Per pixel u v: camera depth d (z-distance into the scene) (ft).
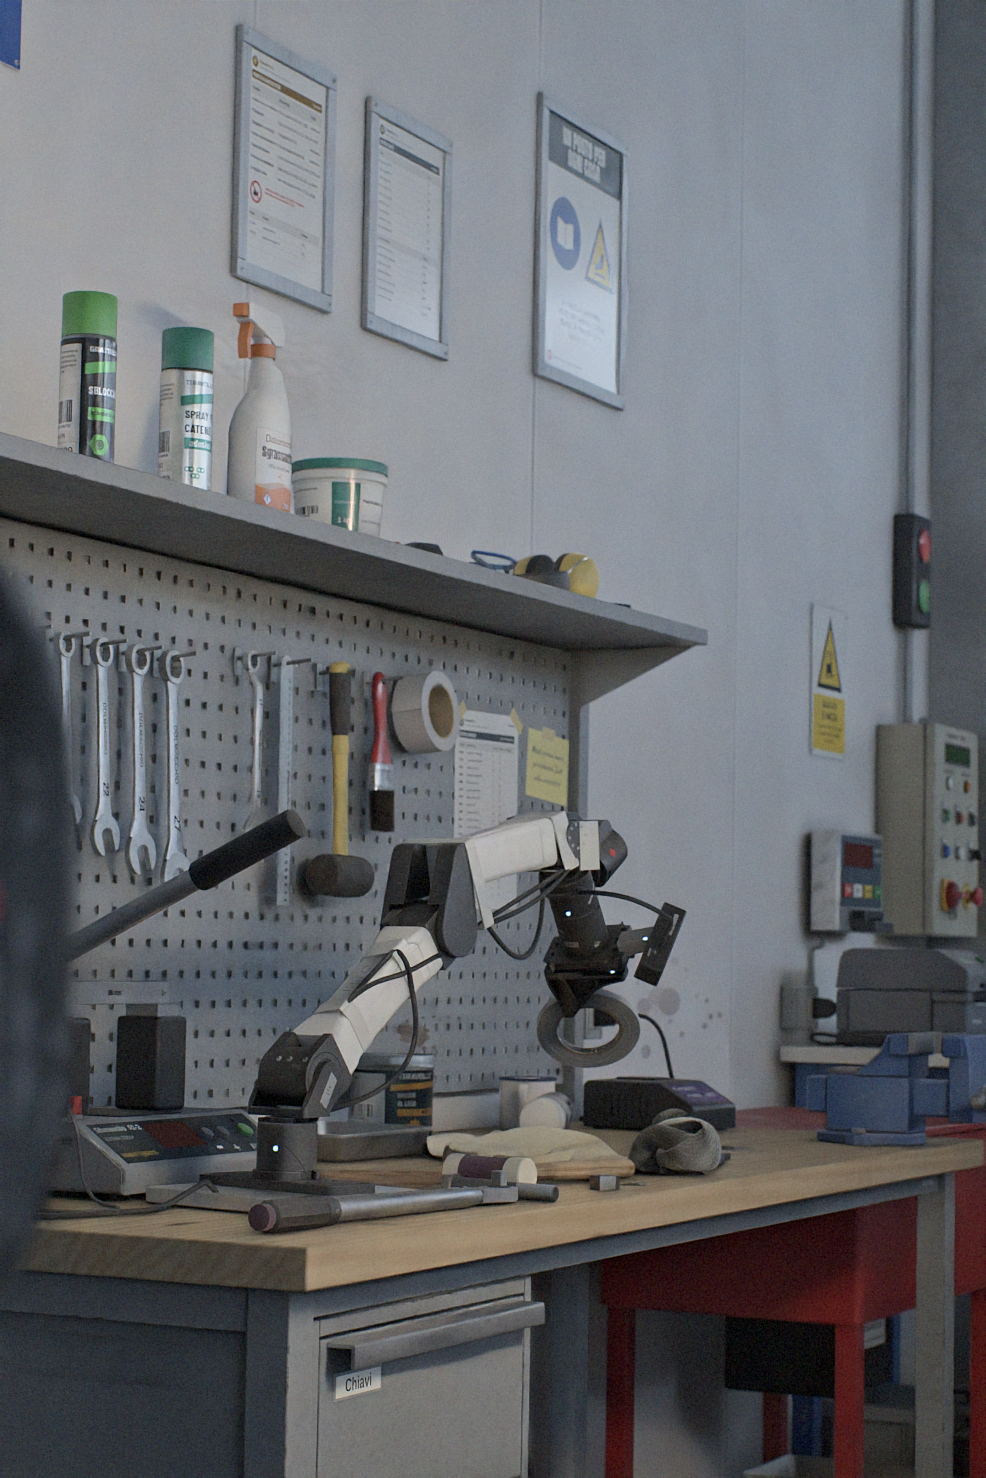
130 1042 10.771
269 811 12.590
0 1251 2.009
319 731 12.984
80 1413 9.086
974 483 20.974
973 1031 17.755
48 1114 2.062
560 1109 13.371
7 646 2.034
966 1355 20.545
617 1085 14.457
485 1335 9.542
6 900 2.055
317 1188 9.604
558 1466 14.947
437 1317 9.454
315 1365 8.754
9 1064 2.048
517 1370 9.968
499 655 14.596
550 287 15.399
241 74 12.624
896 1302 15.191
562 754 15.221
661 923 11.297
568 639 14.841
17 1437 9.186
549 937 15.063
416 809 13.788
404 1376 9.249
